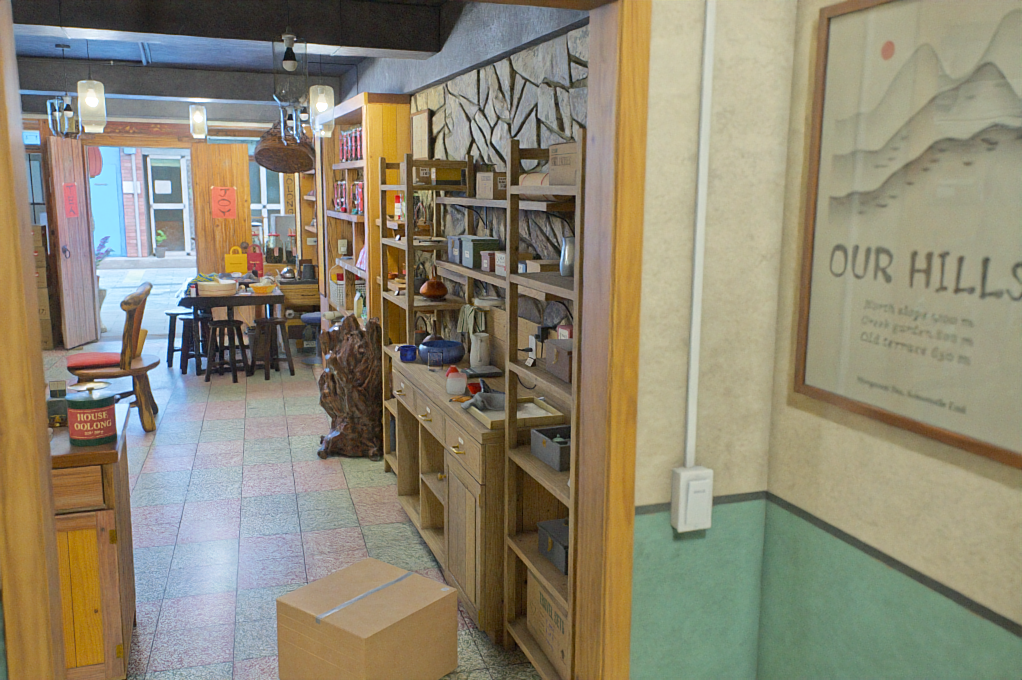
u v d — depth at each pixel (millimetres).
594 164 1672
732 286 1722
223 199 10039
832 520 1643
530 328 3949
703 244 1671
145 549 4306
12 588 1360
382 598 3139
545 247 3792
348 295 7207
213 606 3729
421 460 4269
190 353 8410
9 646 1373
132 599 3422
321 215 8095
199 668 3257
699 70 1622
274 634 3500
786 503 1766
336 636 2948
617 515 1704
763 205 1715
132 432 6318
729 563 1825
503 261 3841
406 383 4365
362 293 7526
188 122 9915
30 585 1368
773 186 1716
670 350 1698
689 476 1714
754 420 1790
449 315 5322
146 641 3448
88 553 2909
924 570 1442
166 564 4138
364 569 3391
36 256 9232
